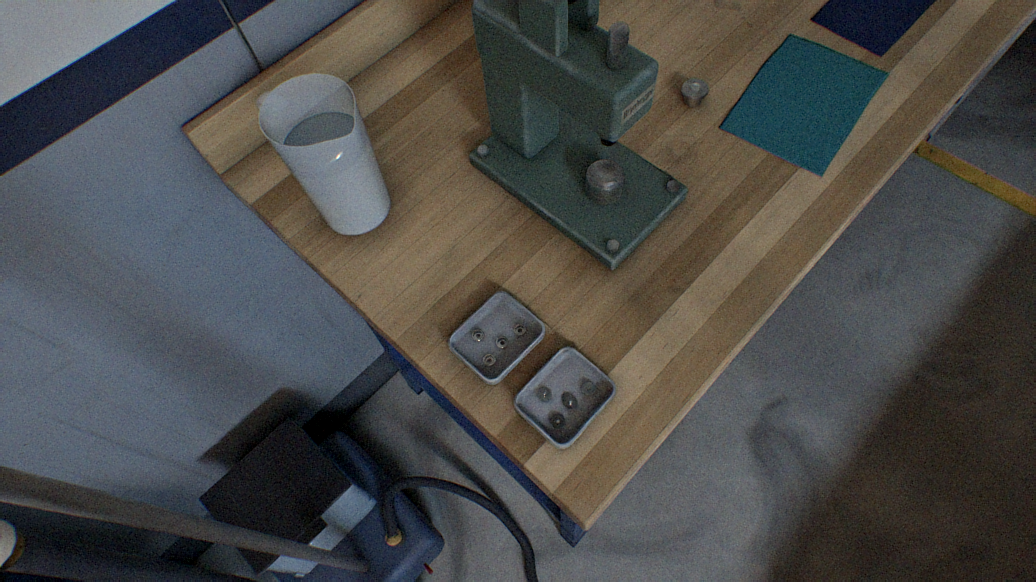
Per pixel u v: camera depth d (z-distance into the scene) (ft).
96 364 2.949
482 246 2.463
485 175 2.620
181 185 2.692
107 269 2.680
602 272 2.379
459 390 2.199
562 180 2.496
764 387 5.155
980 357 5.167
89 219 2.483
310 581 4.082
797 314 5.429
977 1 2.897
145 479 3.749
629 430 2.101
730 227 2.436
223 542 2.386
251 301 3.469
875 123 2.621
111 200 2.502
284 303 3.692
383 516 4.237
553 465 2.063
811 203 2.463
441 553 4.724
